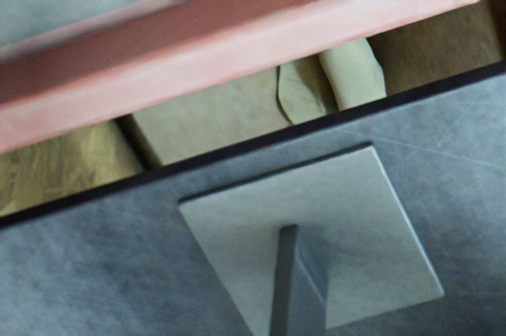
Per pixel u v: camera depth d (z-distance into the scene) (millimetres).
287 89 1145
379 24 287
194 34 293
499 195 403
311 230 406
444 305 426
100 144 1158
